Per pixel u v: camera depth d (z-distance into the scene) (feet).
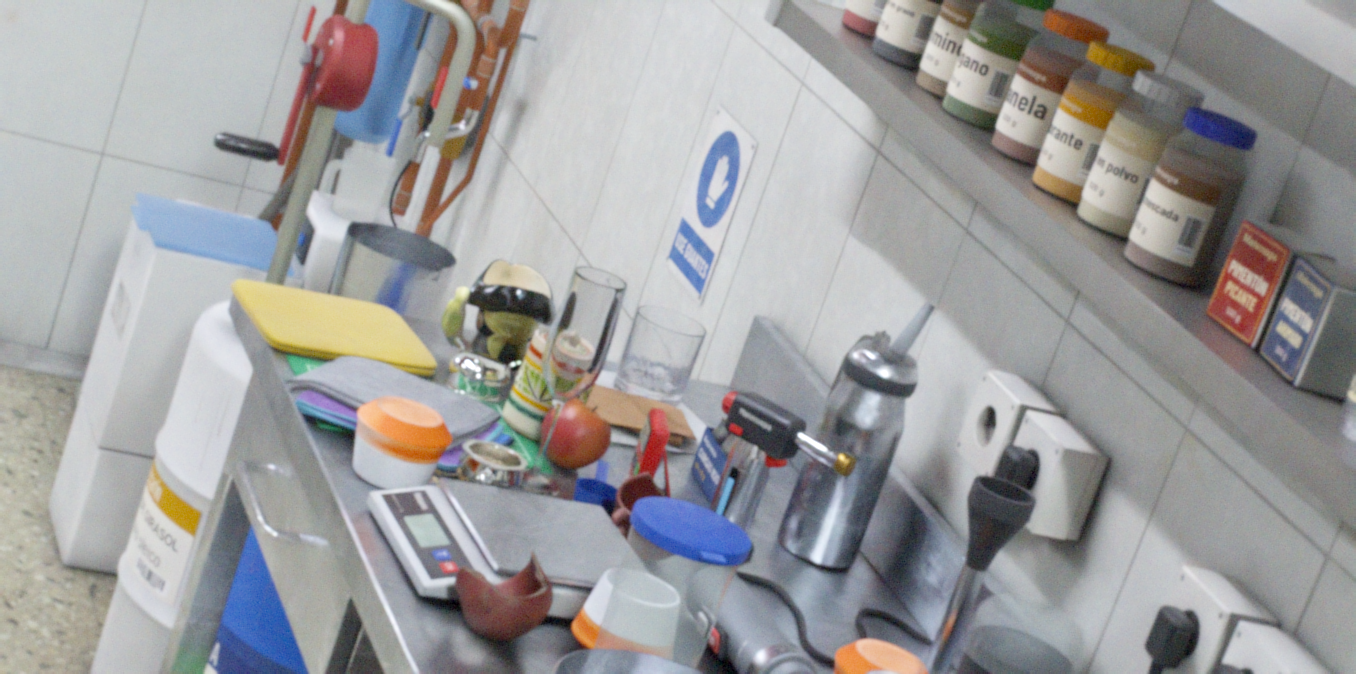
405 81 15.268
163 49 16.537
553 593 8.349
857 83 9.589
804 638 8.864
